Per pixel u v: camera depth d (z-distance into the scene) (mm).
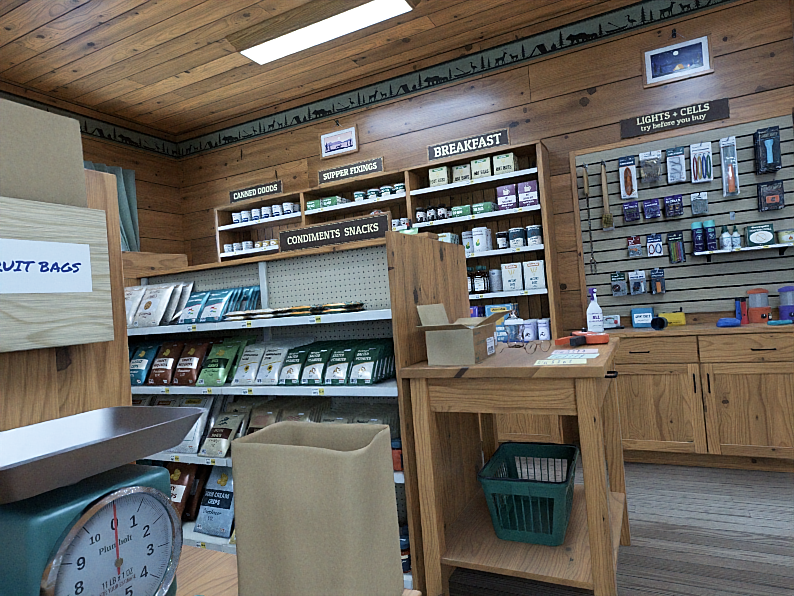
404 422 1741
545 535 1719
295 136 4662
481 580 1943
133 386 2472
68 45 3549
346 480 542
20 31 3346
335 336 2313
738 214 3147
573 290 3604
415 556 1733
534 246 3430
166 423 631
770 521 2238
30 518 522
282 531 580
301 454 579
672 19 3305
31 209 685
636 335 3012
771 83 3082
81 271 737
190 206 5275
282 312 2151
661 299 3341
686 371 2910
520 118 3749
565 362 1547
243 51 3582
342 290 2292
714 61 3208
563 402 1530
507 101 3789
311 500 563
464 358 1679
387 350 2050
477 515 2006
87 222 752
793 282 3044
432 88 4054
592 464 1478
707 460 2933
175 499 2378
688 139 3259
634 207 3308
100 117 4618
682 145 3274
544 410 1555
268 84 4374
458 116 3962
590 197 3536
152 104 4599
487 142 3556
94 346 799
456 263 2339
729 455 2886
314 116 4563
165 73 4045
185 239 5316
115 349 829
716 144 3192
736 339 2802
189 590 684
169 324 2545
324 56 3967
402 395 1743
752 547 2036
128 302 2628
